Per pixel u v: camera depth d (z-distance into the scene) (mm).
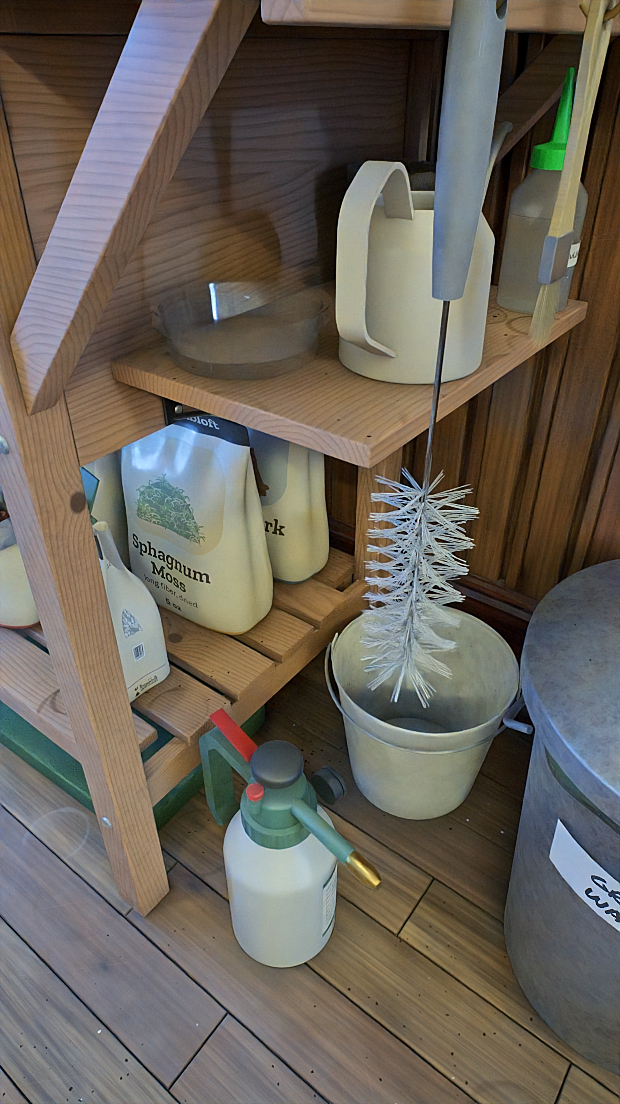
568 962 622
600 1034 640
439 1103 652
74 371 471
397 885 822
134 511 851
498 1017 710
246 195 538
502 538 921
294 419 412
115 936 775
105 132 299
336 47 560
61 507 498
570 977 629
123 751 653
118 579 732
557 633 565
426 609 390
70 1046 689
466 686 949
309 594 940
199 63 261
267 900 669
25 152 395
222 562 805
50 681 811
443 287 292
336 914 794
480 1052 685
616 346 731
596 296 715
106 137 300
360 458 392
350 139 612
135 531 868
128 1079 667
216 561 806
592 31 320
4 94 376
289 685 1079
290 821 647
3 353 423
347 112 597
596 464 800
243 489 768
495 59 249
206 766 747
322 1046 689
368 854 853
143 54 269
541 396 811
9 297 414
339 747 984
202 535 799
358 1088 661
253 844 675
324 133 583
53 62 390
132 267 479
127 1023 705
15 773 949
